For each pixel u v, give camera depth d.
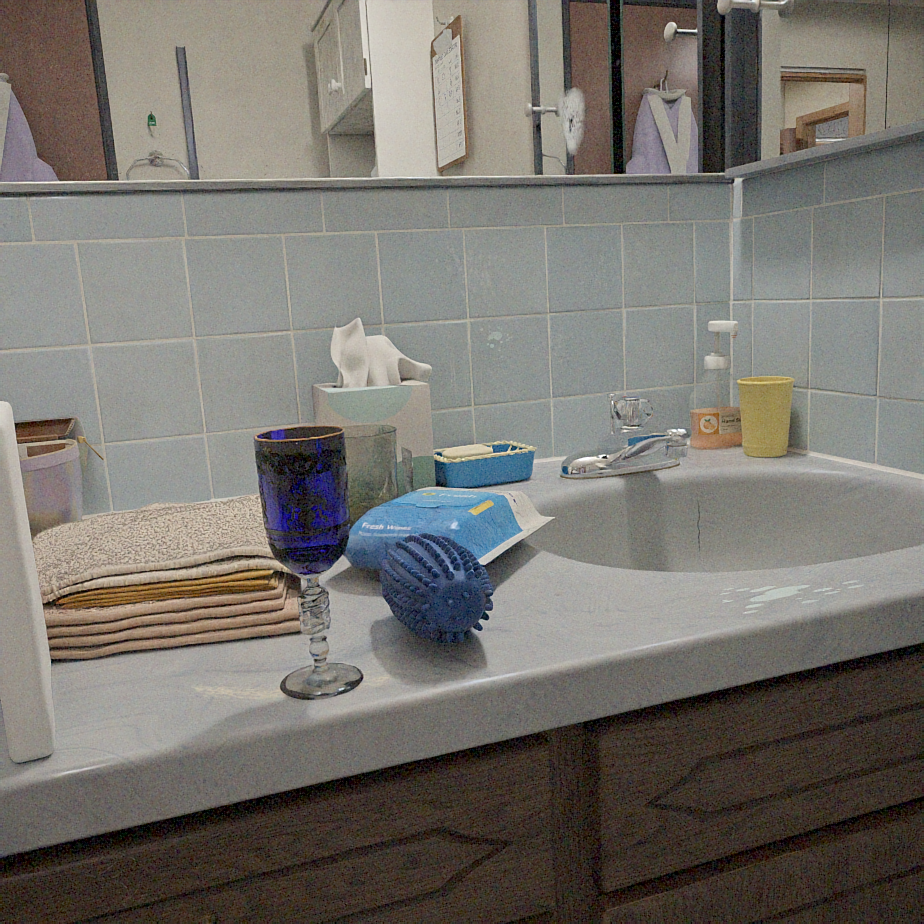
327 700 0.493
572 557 0.970
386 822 0.507
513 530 0.729
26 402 0.935
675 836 0.580
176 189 0.947
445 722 0.499
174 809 0.455
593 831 0.575
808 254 1.057
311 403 1.037
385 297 1.046
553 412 1.144
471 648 0.554
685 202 1.159
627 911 0.578
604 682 0.531
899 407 0.954
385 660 0.543
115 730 0.472
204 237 0.969
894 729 0.632
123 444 0.975
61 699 0.515
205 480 1.010
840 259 1.010
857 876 0.643
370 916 0.514
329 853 0.498
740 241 1.174
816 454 1.083
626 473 1.034
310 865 0.498
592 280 1.132
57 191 0.911
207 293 0.978
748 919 0.614
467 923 0.537
